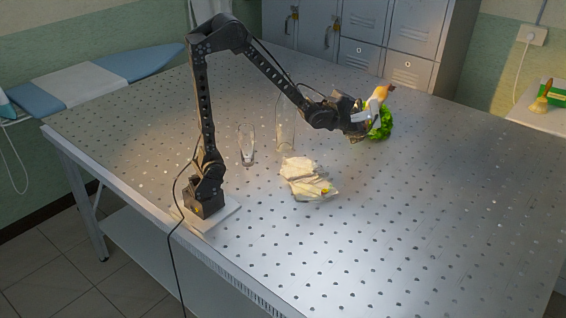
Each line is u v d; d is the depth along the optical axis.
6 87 2.042
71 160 1.850
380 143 1.589
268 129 1.668
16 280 2.144
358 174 1.434
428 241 1.185
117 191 1.400
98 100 1.863
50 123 1.702
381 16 2.157
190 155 1.522
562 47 2.084
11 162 2.206
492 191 1.363
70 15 2.146
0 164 2.165
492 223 1.243
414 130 1.666
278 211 1.284
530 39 2.102
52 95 1.922
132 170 1.448
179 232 1.215
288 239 1.190
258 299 1.061
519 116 1.840
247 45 1.007
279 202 1.317
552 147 1.572
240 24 0.962
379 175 1.430
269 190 1.364
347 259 1.131
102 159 1.500
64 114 1.761
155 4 2.508
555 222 1.247
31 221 2.432
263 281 1.072
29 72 2.099
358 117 1.296
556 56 2.120
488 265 1.115
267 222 1.245
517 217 1.264
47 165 2.374
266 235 1.202
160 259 1.963
